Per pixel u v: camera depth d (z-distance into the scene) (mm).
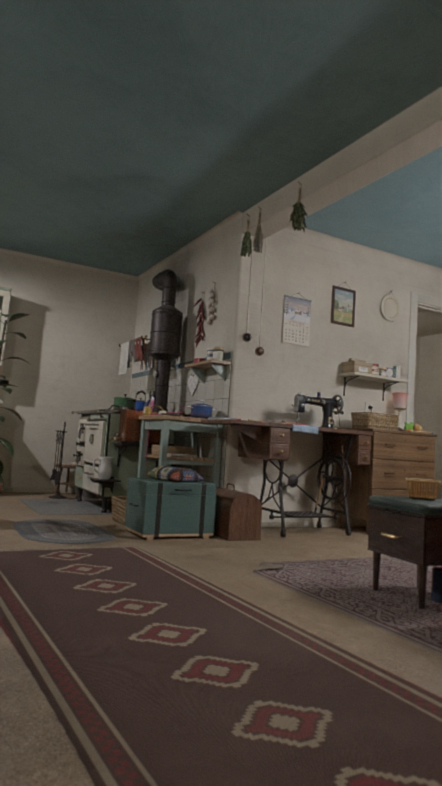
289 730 1209
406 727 1258
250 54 2583
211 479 4308
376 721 1277
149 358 5144
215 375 4431
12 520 3798
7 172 3932
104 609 1968
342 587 2516
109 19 2425
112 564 2669
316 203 3702
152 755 1078
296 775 1044
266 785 1007
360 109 2940
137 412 4433
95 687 1353
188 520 3531
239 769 1051
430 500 2396
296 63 2623
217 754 1097
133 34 2506
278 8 2302
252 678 1467
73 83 2885
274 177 3743
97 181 3978
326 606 2212
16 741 1103
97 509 4645
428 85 2715
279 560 3056
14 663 1471
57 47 2624
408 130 2874
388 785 1032
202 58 2632
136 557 2862
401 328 5076
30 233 5114
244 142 3336
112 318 6129
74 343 5917
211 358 4311
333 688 1439
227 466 4155
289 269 4513
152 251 5379
